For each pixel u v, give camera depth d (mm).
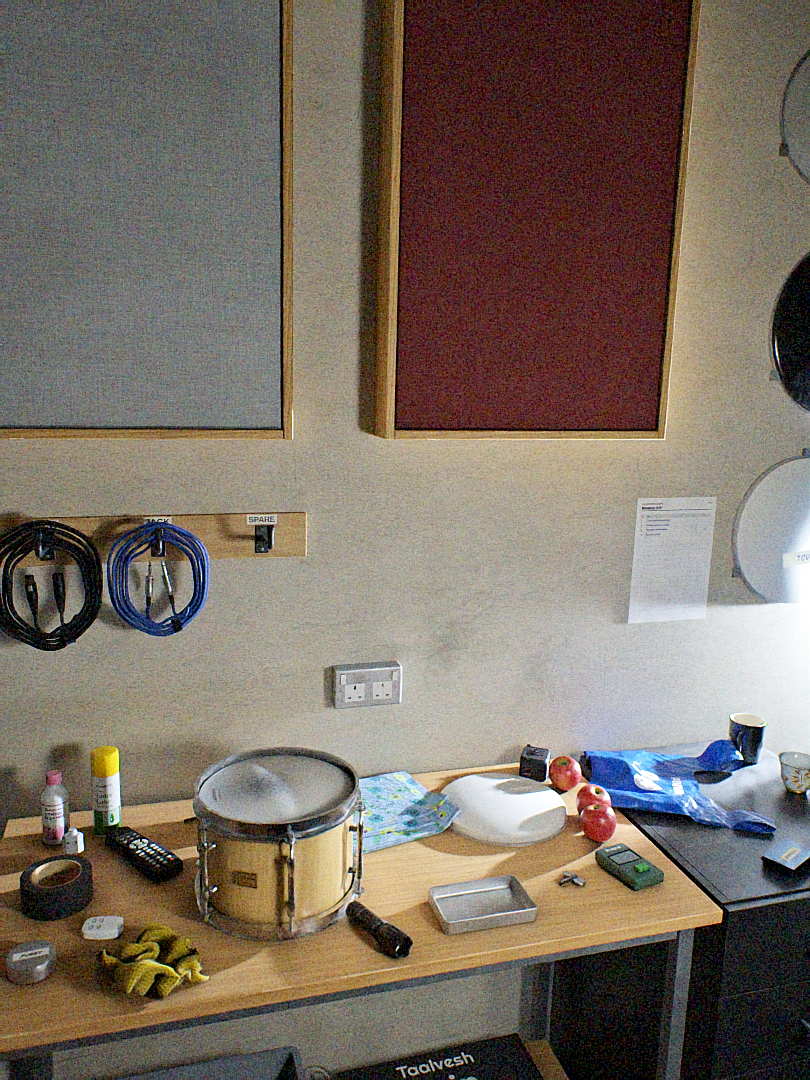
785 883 1545
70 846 1544
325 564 1796
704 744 2116
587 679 2028
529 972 2145
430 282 1649
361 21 1613
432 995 2078
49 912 1388
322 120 1627
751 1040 1540
